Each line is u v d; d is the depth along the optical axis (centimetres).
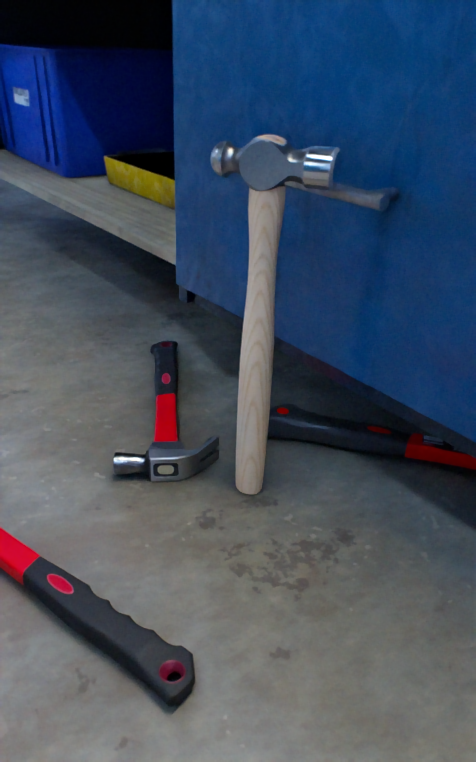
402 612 51.6
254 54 56.9
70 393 81.8
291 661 47.2
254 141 46.9
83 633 47.8
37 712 43.3
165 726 42.6
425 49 43.5
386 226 50.4
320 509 62.7
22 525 59.6
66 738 41.7
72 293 113.6
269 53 55.4
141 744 41.5
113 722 42.7
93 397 81.1
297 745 41.7
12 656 47.1
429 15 42.6
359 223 52.6
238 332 100.2
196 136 67.5
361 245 53.1
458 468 69.3
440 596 53.2
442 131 44.1
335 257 55.9
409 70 44.9
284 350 70.2
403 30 44.4
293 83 54.1
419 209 47.5
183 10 63.2
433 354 50.3
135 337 97.6
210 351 93.9
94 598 49.0
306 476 67.4
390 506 63.3
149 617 50.5
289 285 62.1
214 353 93.3
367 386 61.3
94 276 121.9
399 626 50.3
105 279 120.6
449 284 47.2
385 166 48.8
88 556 56.2
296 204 58.0
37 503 62.4
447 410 50.8
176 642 48.5
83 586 50.0
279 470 68.2
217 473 67.5
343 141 51.5
